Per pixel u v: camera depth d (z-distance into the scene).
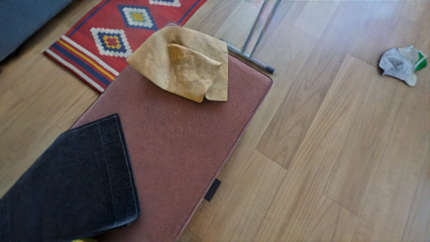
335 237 0.667
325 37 0.935
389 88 0.852
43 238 0.317
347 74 0.872
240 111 0.396
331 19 0.971
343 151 0.762
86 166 0.355
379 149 0.766
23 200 0.333
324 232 0.672
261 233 0.668
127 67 0.431
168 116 0.389
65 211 0.331
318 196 0.708
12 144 0.752
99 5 0.970
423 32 0.953
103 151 0.364
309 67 0.880
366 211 0.695
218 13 0.972
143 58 0.378
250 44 0.916
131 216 0.327
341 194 0.711
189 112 0.391
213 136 0.377
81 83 0.839
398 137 0.783
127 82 0.412
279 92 0.839
